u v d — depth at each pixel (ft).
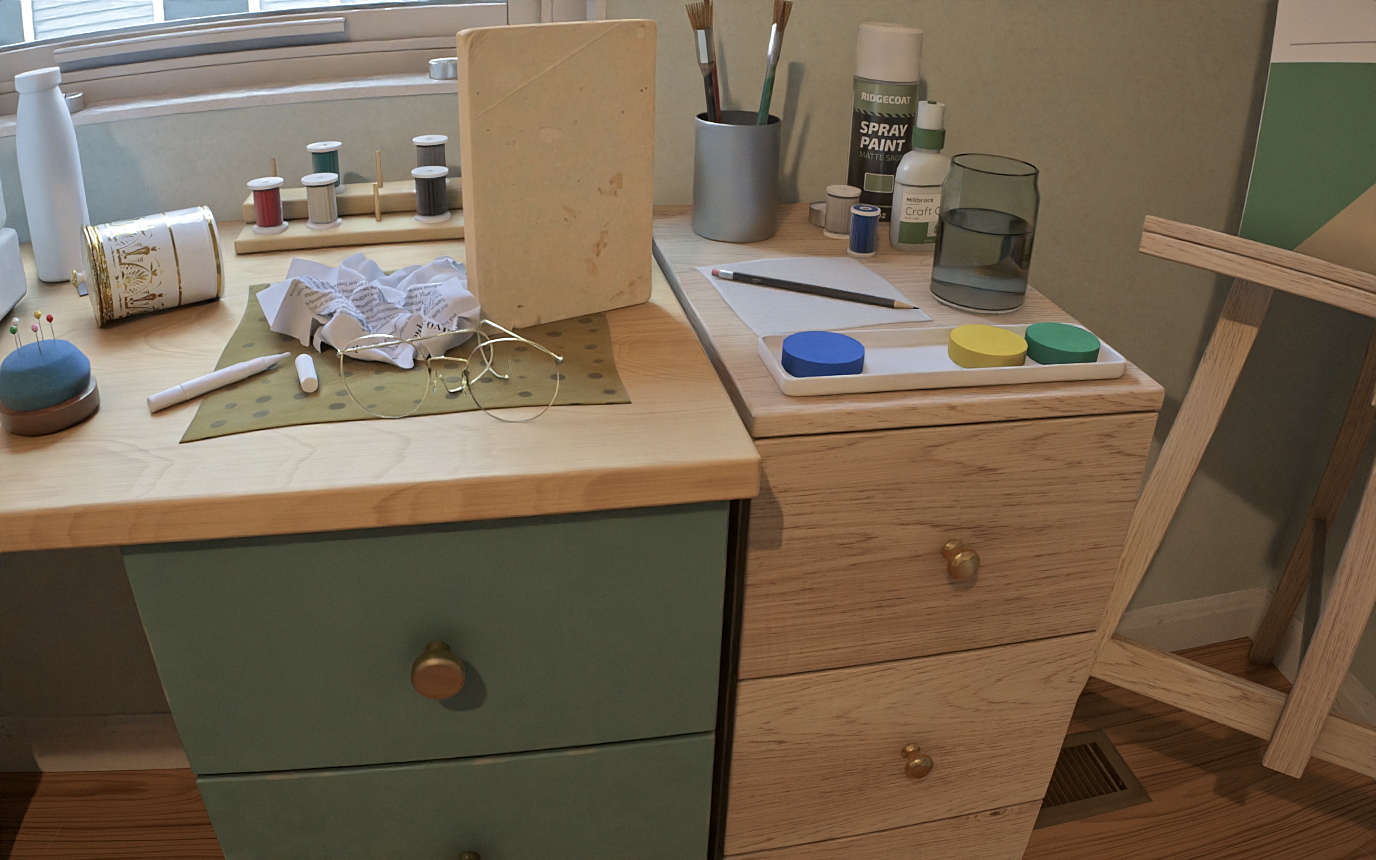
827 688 2.506
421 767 2.135
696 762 2.275
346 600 1.896
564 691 2.101
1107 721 4.681
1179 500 3.076
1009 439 2.249
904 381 2.192
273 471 1.782
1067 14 3.439
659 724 2.196
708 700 2.189
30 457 1.800
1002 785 2.848
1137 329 4.154
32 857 3.694
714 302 2.649
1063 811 4.169
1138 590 4.911
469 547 1.892
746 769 2.592
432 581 1.912
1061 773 4.404
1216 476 4.656
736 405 2.233
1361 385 3.682
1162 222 2.659
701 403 2.058
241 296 2.559
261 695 1.966
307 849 2.197
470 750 2.133
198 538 1.732
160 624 1.843
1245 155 3.847
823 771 2.654
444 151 3.065
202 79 3.228
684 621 2.071
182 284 2.393
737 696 2.461
